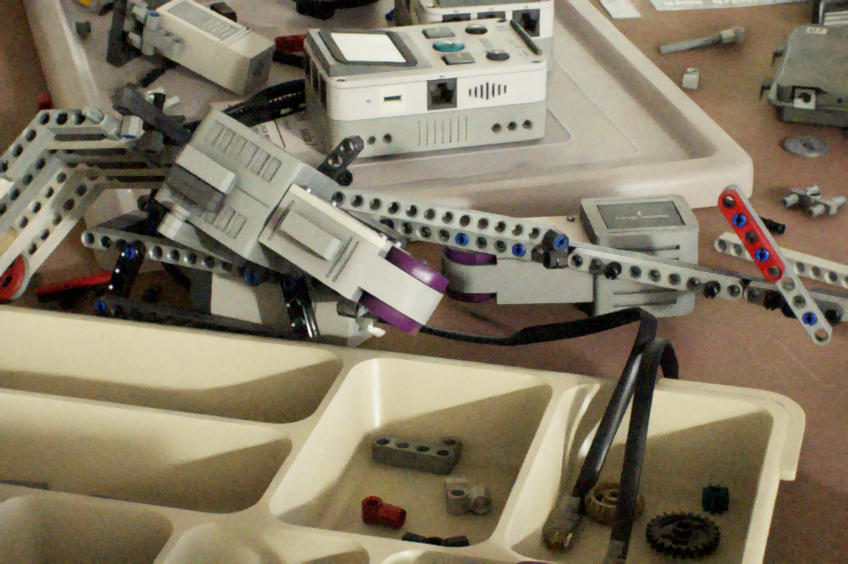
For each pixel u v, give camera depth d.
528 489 0.697
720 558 0.719
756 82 1.147
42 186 0.827
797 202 0.997
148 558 0.687
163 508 0.682
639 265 0.826
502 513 0.679
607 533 0.733
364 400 0.778
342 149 0.823
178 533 0.669
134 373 0.805
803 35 1.137
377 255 0.732
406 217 0.802
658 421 0.756
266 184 0.746
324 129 1.024
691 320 0.889
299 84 1.082
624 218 0.889
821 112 1.083
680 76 1.156
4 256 0.837
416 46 1.044
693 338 0.874
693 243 0.880
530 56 1.030
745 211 0.785
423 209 0.804
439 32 1.057
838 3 1.207
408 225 0.860
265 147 0.748
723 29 1.227
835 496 0.762
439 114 1.019
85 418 0.746
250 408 0.798
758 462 0.747
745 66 1.170
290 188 0.743
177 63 1.140
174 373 0.801
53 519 0.691
